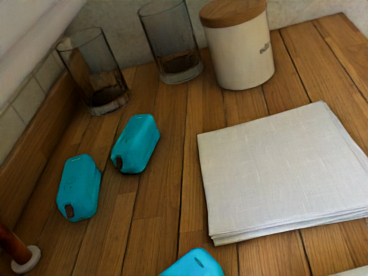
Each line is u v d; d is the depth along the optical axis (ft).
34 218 1.724
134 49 2.756
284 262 1.162
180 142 1.847
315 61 2.065
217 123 1.879
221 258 1.244
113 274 1.329
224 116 1.917
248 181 1.425
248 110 1.886
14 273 1.483
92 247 1.465
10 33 0.530
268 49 1.974
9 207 1.706
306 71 2.011
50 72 2.380
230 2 1.936
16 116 1.948
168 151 1.818
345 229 1.188
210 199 1.398
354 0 2.426
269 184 1.380
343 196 1.235
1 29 0.511
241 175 1.463
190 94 2.204
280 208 1.275
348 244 1.144
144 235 1.431
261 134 1.627
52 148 2.158
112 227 1.519
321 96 1.790
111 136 2.099
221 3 1.968
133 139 1.727
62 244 1.530
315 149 1.451
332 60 2.019
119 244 1.434
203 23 1.912
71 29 2.682
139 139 1.733
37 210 1.765
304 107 1.673
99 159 1.950
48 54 2.400
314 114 1.620
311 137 1.513
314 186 1.307
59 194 1.563
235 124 1.825
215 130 1.837
